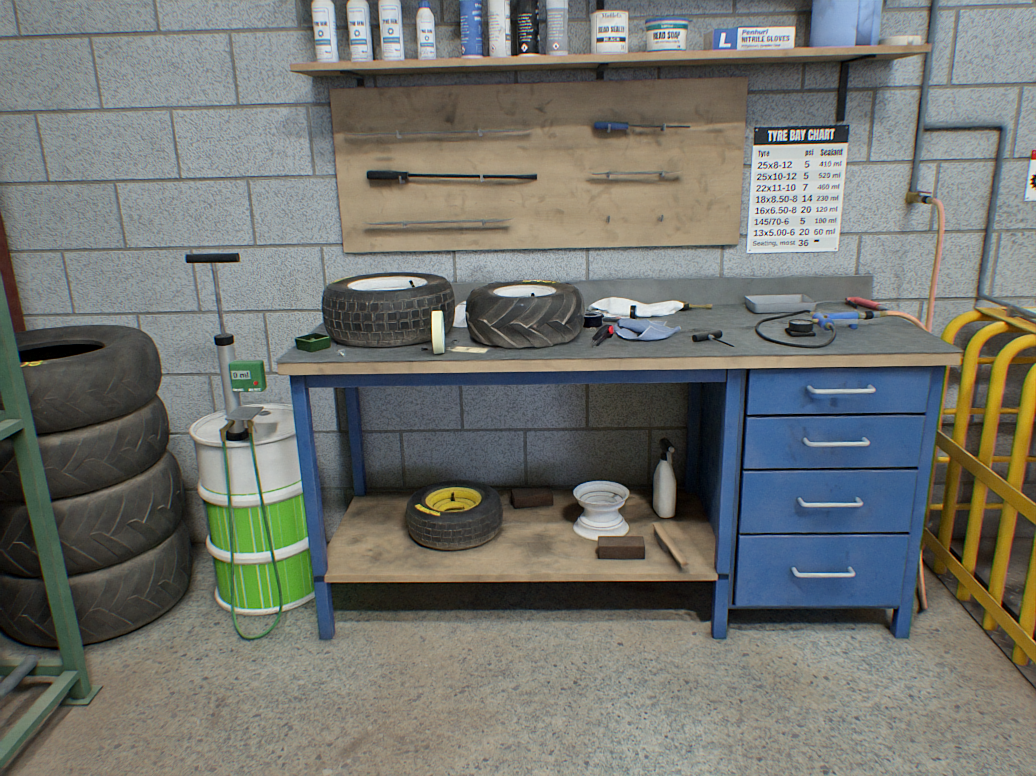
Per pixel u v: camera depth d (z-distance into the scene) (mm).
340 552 2540
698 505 2793
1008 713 2096
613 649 2397
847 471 2239
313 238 2725
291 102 2596
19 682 2319
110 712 2187
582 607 2612
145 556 2526
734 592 2465
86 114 2628
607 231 2670
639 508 2782
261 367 2392
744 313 2590
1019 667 2263
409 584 2773
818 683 2228
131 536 2432
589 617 2558
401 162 2626
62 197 2711
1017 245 2656
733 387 2193
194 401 2917
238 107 2609
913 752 1975
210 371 2880
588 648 2404
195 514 3054
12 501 2292
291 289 2781
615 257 2711
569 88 2541
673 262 2710
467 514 2507
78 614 2408
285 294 2787
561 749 2014
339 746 2043
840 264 2694
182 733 2103
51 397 2194
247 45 2549
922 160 2589
